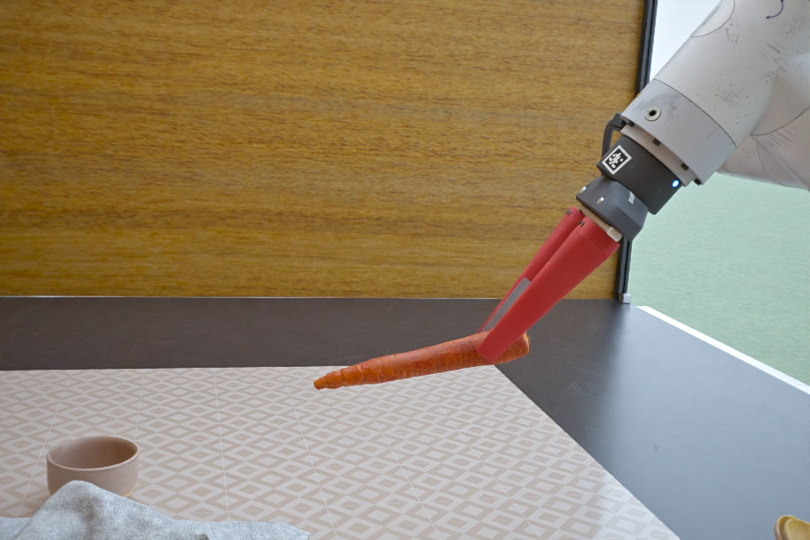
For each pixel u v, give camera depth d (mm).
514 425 1118
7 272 1605
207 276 1685
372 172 1718
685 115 640
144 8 1573
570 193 1817
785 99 643
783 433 1153
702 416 1199
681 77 647
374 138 1706
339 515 857
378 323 1575
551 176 1801
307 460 978
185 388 1182
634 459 1040
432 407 1165
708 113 638
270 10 1620
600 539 840
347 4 1648
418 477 951
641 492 953
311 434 1051
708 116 638
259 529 796
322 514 857
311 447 1013
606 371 1373
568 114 1784
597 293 1872
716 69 636
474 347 698
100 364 1266
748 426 1171
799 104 643
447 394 1218
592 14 1756
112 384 1181
